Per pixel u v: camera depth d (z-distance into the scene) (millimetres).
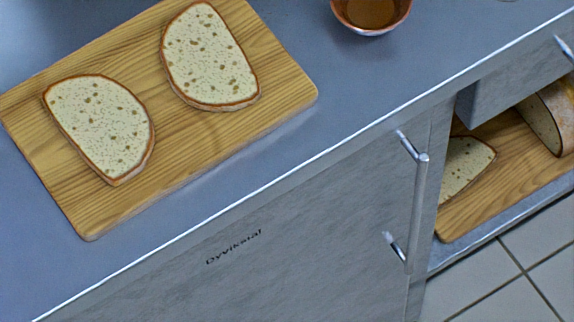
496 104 1846
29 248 1611
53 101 1651
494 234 2381
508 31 1713
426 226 2165
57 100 1652
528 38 1716
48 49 1719
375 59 1701
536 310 2520
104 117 1641
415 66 1696
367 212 1896
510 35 1710
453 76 1689
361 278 2086
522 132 2429
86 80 1661
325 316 2128
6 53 1718
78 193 1616
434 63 1697
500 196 2380
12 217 1628
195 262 1714
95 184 1620
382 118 1669
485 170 2389
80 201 1612
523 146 2418
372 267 2075
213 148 1635
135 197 1612
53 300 1585
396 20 1696
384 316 2287
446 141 1945
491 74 1761
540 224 2588
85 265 1601
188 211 1625
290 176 1646
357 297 2142
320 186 1744
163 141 1641
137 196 1613
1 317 1578
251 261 1807
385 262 2089
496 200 2378
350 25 1681
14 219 1627
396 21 1690
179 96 1663
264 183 1638
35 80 1678
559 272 2548
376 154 1762
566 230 2581
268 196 1655
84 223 1600
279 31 1721
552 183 2406
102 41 1698
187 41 1680
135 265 1603
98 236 1607
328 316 2136
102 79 1662
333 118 1670
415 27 1718
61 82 1661
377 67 1697
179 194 1634
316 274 1971
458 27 1717
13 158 1659
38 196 1638
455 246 2363
